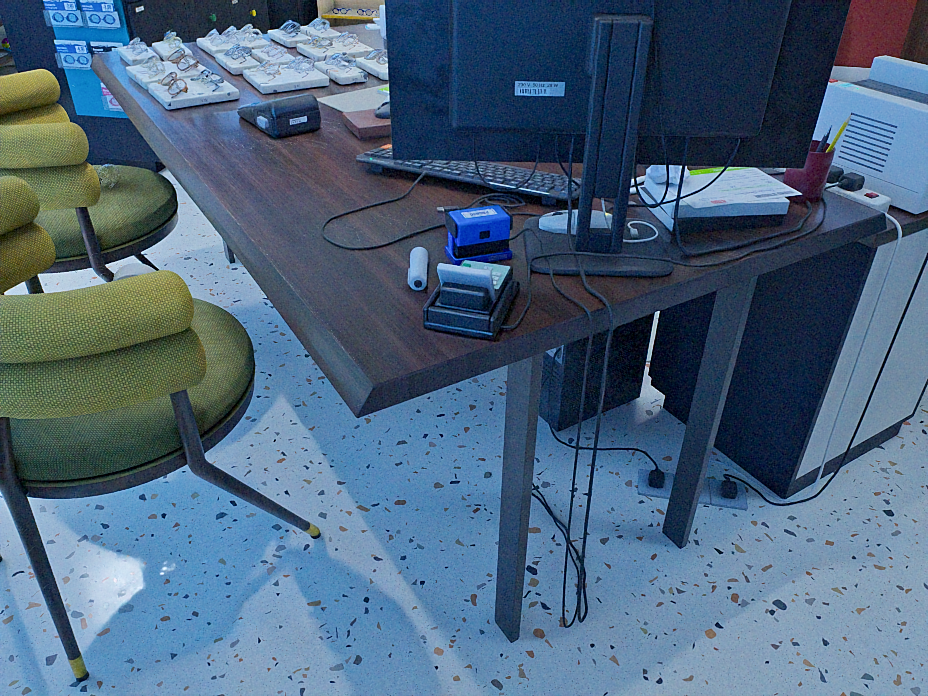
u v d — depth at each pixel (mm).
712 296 1726
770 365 1636
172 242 2842
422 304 1011
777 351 1608
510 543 1287
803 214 1277
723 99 1046
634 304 1039
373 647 1412
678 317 1845
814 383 1548
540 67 1028
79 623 1445
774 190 1244
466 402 2041
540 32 1000
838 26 1010
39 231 1428
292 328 1019
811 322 1511
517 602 1355
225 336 1423
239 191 1335
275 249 1144
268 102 1547
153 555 1588
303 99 1570
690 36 997
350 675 1363
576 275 1084
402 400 892
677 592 1524
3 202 1337
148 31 3133
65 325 994
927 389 2110
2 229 1349
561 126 1076
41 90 2025
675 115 1062
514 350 954
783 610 1488
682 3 973
